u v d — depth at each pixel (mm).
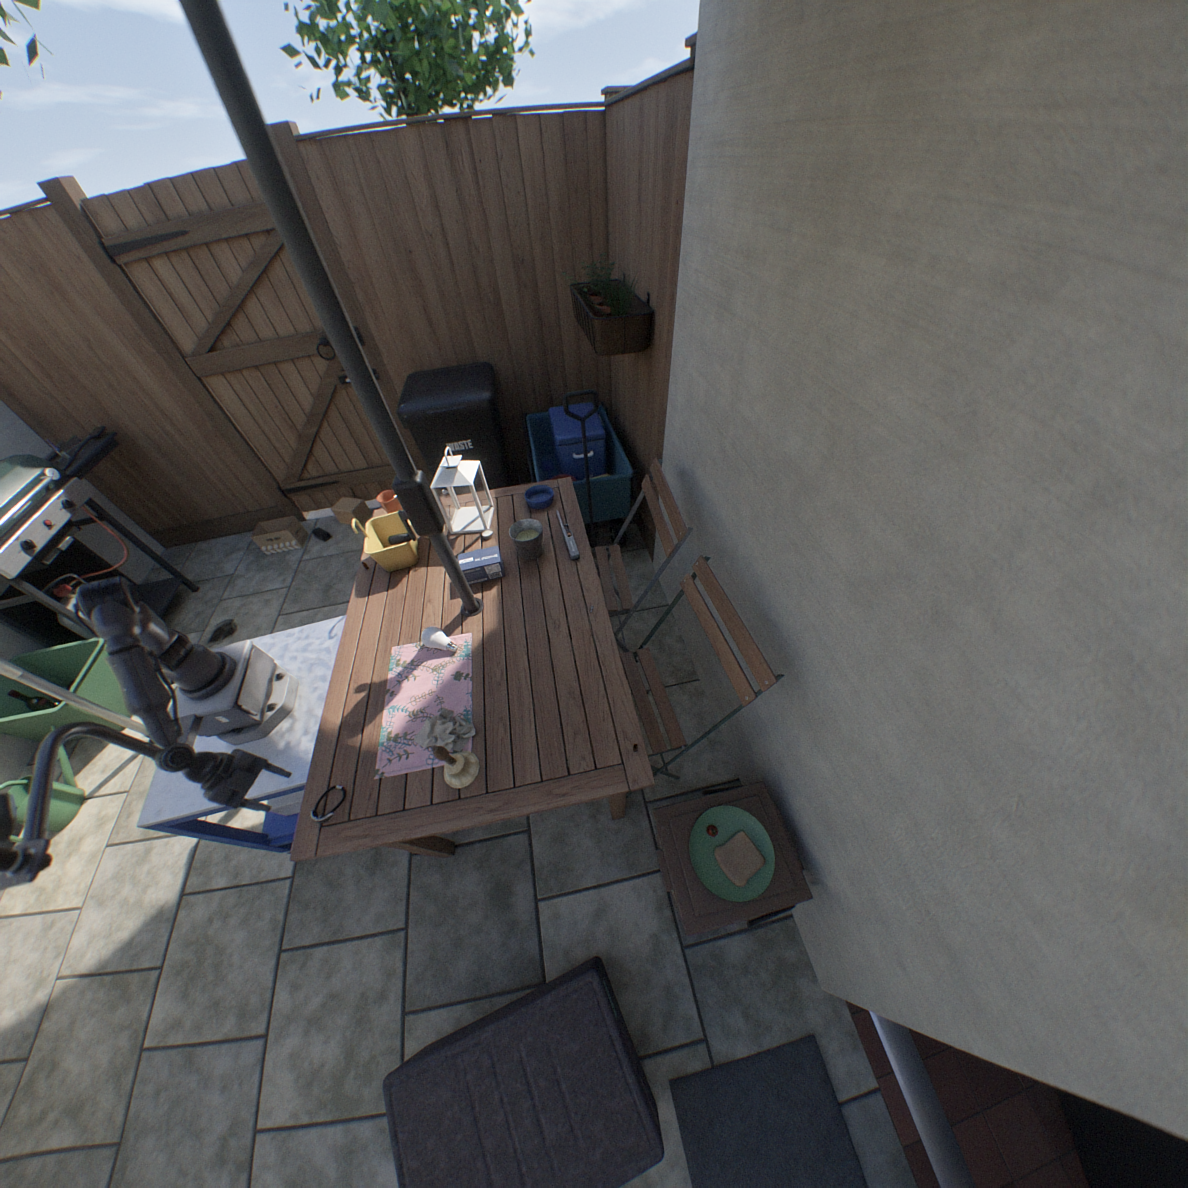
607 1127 787
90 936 1193
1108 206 284
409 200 1575
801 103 572
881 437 592
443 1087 835
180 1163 858
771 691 1115
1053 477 382
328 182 1466
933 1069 954
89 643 1652
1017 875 484
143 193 1334
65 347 1614
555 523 1379
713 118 808
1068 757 410
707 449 1232
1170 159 240
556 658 1031
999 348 405
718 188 860
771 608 1031
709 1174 859
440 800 819
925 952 668
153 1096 943
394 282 1792
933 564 547
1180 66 220
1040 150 316
